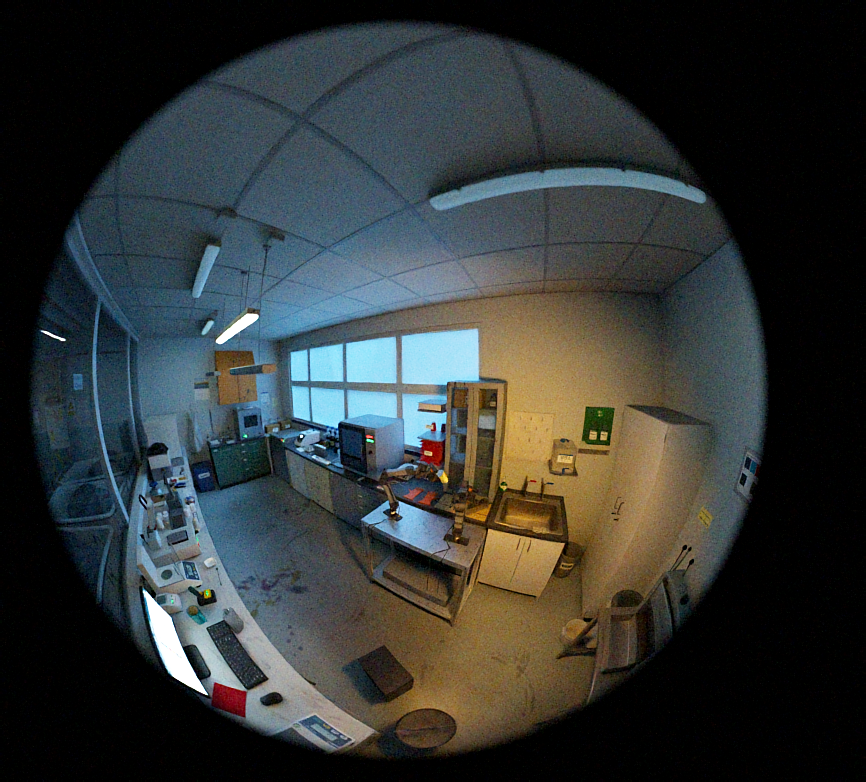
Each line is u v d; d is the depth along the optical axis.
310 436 3.536
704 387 0.552
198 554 0.916
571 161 0.352
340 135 0.387
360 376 3.209
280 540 2.217
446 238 1.047
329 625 1.187
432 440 2.118
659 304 1.041
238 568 1.592
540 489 1.861
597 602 0.797
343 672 0.748
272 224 0.798
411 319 2.587
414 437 2.753
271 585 1.503
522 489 1.972
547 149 0.351
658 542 0.606
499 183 0.528
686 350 0.747
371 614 1.354
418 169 0.561
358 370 3.223
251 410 3.693
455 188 0.613
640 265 0.790
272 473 4.024
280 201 0.653
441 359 2.455
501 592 1.476
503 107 0.244
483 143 0.404
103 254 0.343
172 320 1.828
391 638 1.107
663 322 1.031
